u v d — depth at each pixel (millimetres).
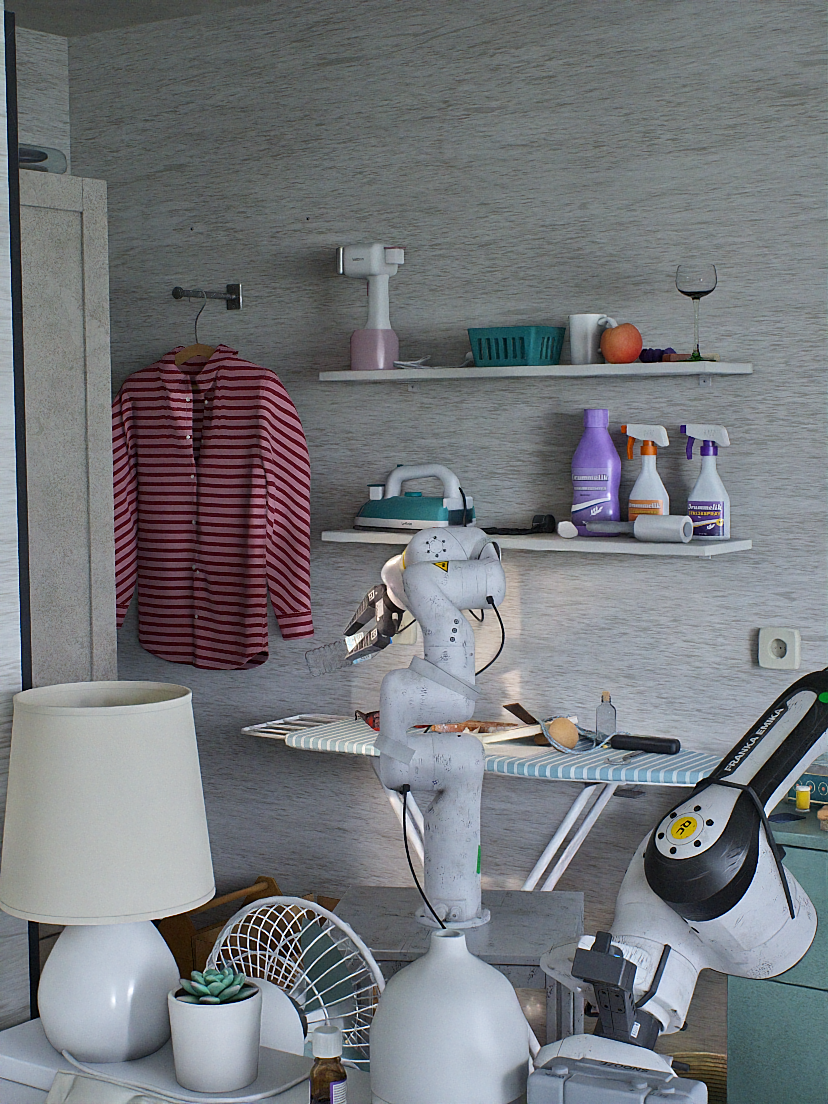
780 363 3476
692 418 3590
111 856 1442
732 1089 3156
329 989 1671
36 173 3611
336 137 4044
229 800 4360
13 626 1614
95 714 1443
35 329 3634
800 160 3425
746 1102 3142
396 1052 1297
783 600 3505
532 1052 3627
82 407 3748
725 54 3497
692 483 3600
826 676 1585
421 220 3928
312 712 4195
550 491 3788
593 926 3800
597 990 1494
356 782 4135
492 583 3050
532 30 3738
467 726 3685
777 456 3492
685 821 1502
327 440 4116
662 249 3602
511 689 3877
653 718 3685
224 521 4089
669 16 3560
